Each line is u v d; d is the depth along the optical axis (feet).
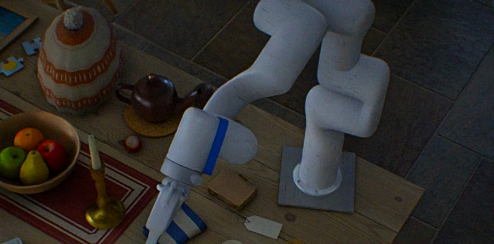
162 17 11.652
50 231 6.424
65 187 6.685
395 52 11.353
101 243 6.370
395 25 11.700
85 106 7.108
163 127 7.074
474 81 11.055
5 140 6.785
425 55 11.332
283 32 4.906
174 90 6.943
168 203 4.594
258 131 7.116
